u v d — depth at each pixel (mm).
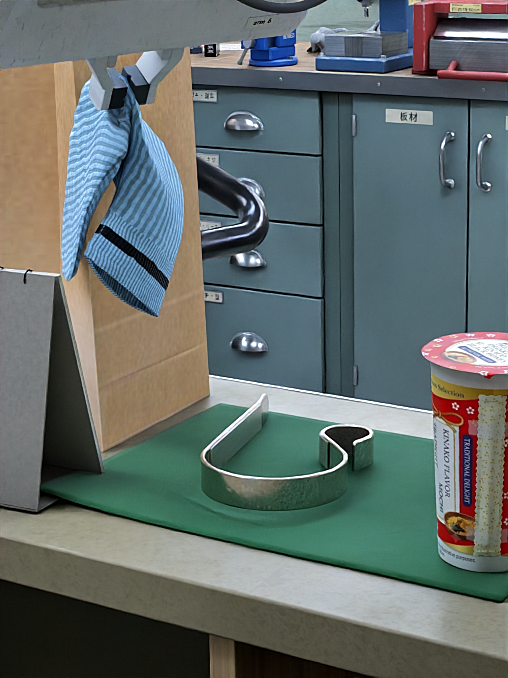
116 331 1021
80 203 952
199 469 981
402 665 772
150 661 1232
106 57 893
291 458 996
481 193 3385
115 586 858
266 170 3653
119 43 879
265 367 3784
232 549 868
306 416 1079
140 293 943
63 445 979
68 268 961
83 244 992
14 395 926
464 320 3478
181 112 1063
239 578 831
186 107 1069
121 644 1244
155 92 933
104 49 877
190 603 834
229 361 3835
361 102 3484
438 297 3498
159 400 1071
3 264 1028
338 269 3631
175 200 964
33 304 919
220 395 1127
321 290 3656
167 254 957
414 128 3431
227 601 820
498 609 790
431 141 3418
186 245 1084
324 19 4122
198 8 888
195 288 1098
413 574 827
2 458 931
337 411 1087
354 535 878
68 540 885
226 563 850
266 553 861
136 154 933
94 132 946
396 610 791
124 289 953
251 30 919
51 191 1018
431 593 809
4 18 823
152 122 1030
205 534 884
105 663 1258
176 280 1077
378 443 1019
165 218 946
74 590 875
